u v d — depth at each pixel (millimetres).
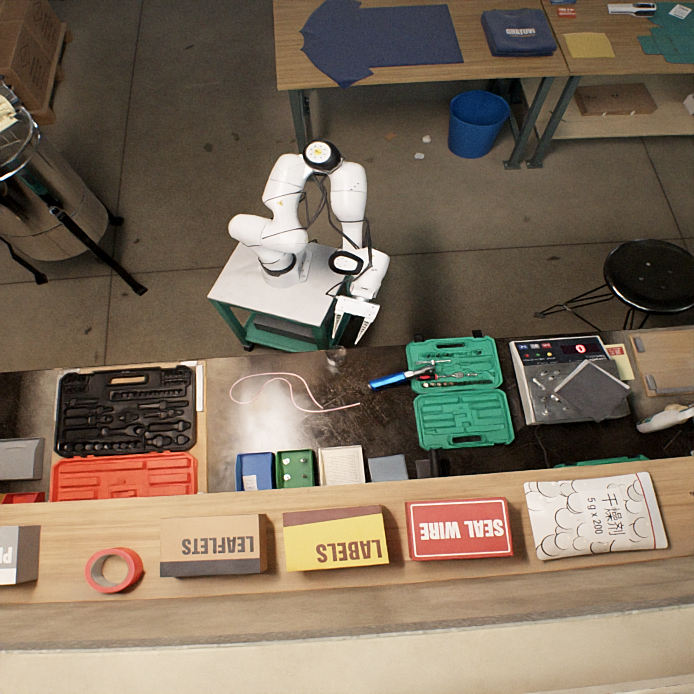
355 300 1783
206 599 1122
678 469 1258
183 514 1236
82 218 2339
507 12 2492
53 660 692
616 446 1771
